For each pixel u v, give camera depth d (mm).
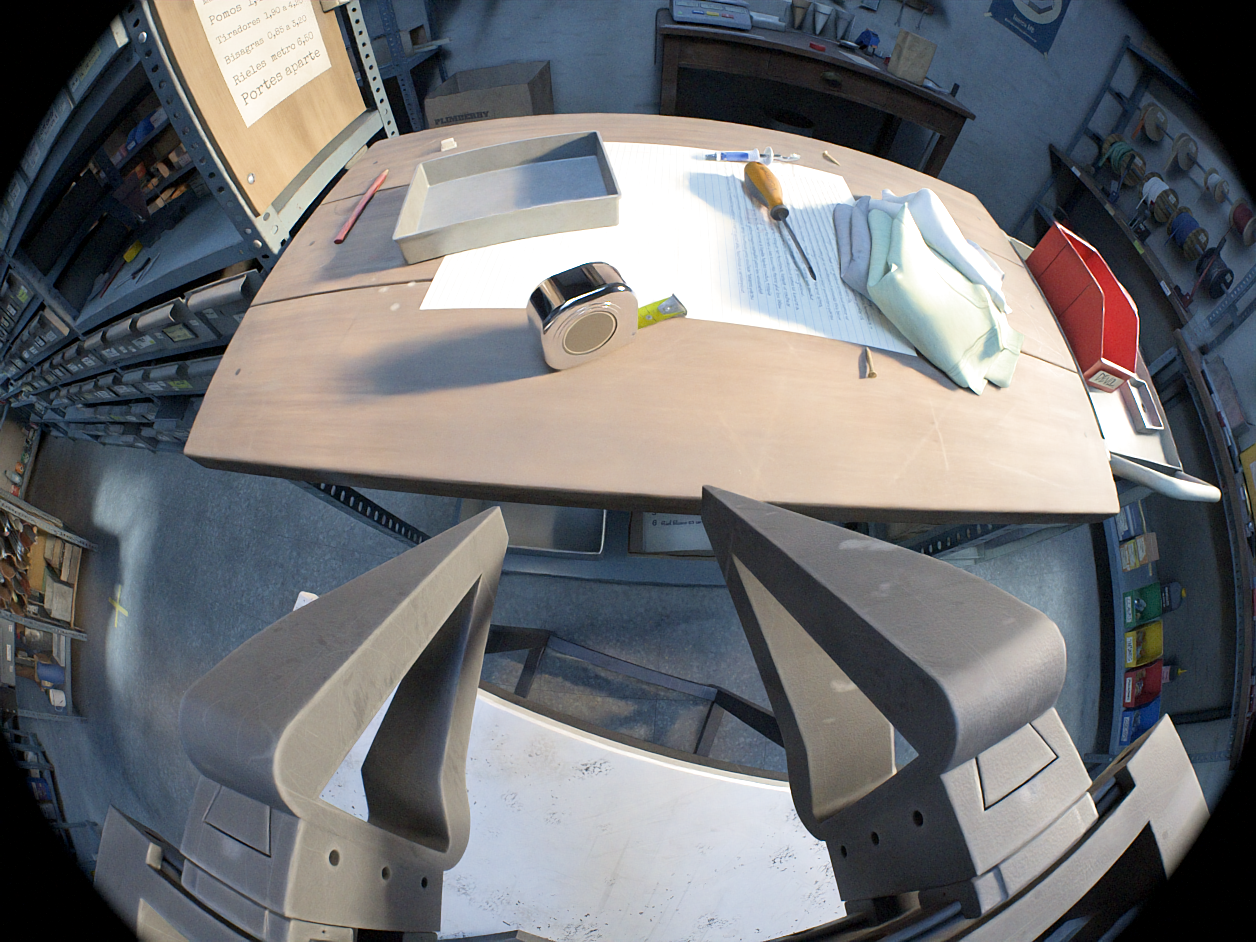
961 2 603
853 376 292
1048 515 257
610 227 349
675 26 856
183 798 659
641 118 456
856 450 268
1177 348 568
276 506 1161
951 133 961
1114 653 910
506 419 273
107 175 294
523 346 296
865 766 54
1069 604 1027
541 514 948
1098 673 891
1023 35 567
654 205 365
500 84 1397
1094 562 1084
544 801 167
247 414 276
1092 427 287
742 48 904
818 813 51
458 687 66
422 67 1251
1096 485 260
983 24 646
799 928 129
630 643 1048
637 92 1470
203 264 365
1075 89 629
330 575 1085
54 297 275
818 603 50
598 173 387
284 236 389
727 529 84
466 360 292
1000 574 1095
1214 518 526
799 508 261
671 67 1004
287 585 1063
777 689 66
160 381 625
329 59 308
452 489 272
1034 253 424
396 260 340
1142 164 549
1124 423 367
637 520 944
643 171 392
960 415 283
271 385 287
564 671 1017
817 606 51
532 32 1163
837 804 52
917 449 270
